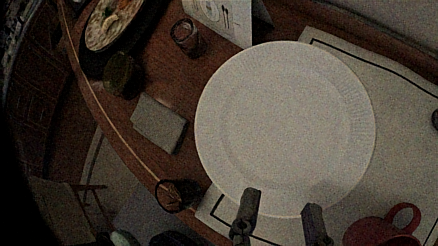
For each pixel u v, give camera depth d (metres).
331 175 0.251
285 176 0.251
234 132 0.272
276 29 0.372
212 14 0.325
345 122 0.292
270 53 0.327
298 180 0.250
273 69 0.322
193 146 0.260
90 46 0.275
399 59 0.366
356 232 0.195
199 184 0.233
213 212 0.214
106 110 0.250
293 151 0.269
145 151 0.237
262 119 0.287
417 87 0.341
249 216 0.095
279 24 0.378
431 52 0.326
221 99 0.286
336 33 0.380
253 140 0.270
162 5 0.381
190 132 0.269
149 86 0.292
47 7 0.458
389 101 0.325
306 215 0.120
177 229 0.287
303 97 0.309
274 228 0.216
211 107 0.276
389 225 0.186
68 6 0.343
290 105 0.301
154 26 0.353
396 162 0.277
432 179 0.263
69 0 0.374
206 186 0.234
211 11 0.321
